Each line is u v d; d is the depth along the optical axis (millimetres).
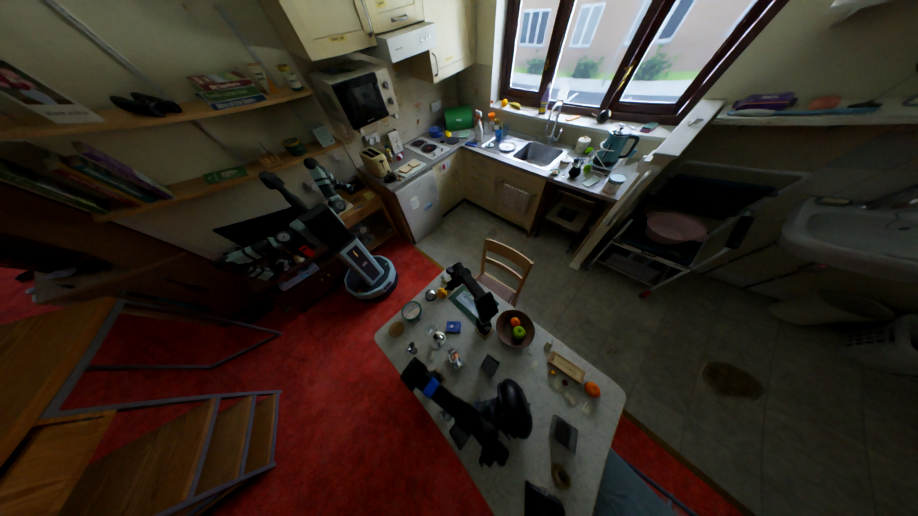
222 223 1729
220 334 2161
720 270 2020
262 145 1646
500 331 1165
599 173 1772
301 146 1665
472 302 1323
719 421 1525
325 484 1481
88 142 1312
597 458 904
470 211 2928
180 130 1424
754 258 1852
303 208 1407
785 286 1879
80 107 1168
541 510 807
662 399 1583
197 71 1372
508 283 2198
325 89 1555
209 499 1342
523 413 841
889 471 1453
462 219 2845
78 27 1189
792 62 1313
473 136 2380
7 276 2779
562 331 1872
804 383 1640
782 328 1824
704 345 1764
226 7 1353
